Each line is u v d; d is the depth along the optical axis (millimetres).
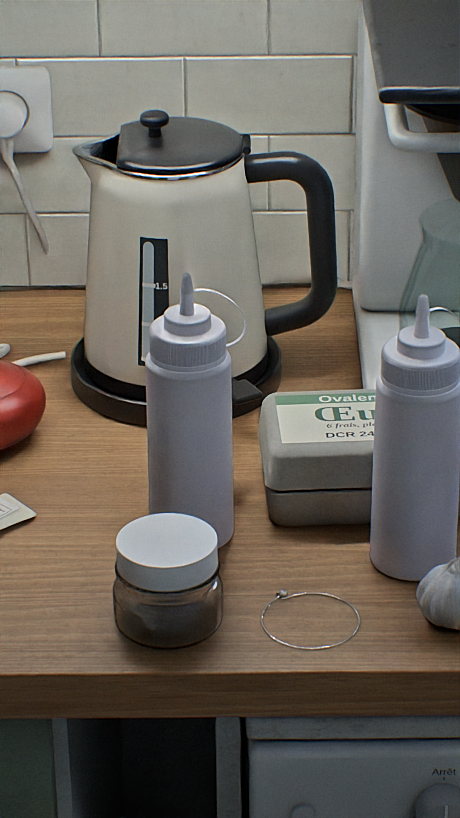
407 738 1470
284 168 1687
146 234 1660
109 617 1474
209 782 2216
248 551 1548
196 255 1667
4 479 1645
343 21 1830
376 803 1480
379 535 1507
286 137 1882
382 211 1760
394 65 1561
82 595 1499
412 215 1762
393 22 1644
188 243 1661
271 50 1843
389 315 1806
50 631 1460
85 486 1634
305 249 1936
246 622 1467
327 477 1551
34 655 1435
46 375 1799
